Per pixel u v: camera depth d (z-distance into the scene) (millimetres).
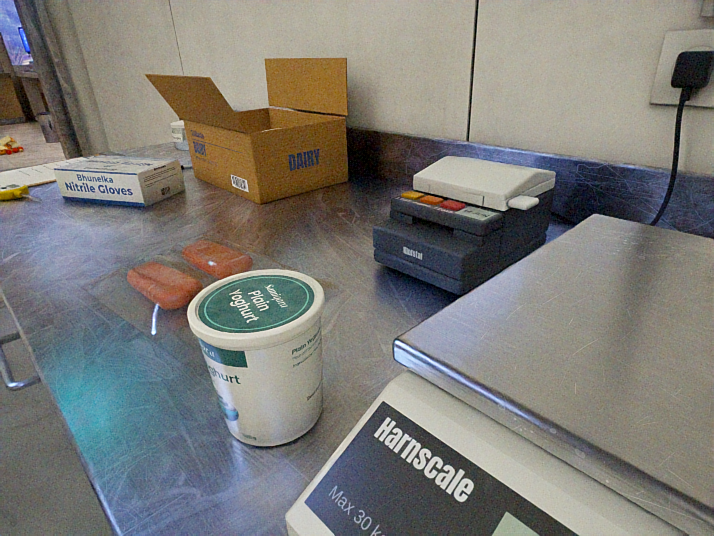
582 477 211
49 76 2191
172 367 421
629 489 191
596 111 641
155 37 1591
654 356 253
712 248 374
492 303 310
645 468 189
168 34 1512
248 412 314
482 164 581
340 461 253
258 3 1111
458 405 256
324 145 898
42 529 1244
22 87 9020
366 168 995
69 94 2215
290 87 1025
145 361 431
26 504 1316
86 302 538
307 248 656
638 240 394
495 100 746
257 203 850
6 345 2049
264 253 646
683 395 225
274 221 762
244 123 1084
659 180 593
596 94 633
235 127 798
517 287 329
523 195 521
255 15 1135
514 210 525
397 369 406
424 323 292
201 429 351
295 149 857
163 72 1640
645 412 216
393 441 249
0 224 804
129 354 442
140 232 741
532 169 559
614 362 250
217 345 288
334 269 591
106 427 357
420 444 243
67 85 2199
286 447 332
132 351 446
